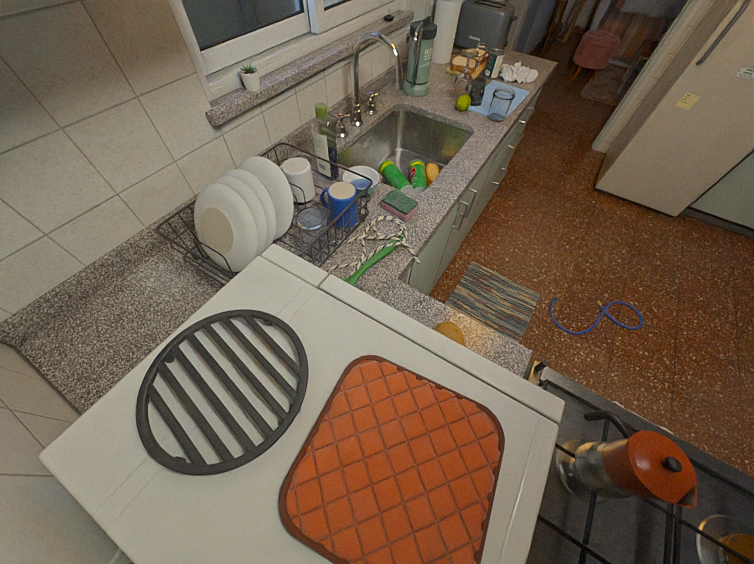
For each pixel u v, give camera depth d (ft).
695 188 6.664
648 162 6.791
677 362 5.331
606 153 8.628
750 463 4.481
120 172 2.168
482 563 0.883
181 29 2.157
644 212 7.528
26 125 1.685
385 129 4.200
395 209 2.844
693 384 5.120
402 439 1.023
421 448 1.010
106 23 1.764
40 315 2.096
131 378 1.137
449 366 1.210
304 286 1.396
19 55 1.553
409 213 2.827
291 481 0.952
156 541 0.883
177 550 0.873
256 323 1.219
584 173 8.340
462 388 1.163
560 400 1.158
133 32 1.881
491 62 4.488
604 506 1.794
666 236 7.084
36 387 1.771
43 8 1.549
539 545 1.683
